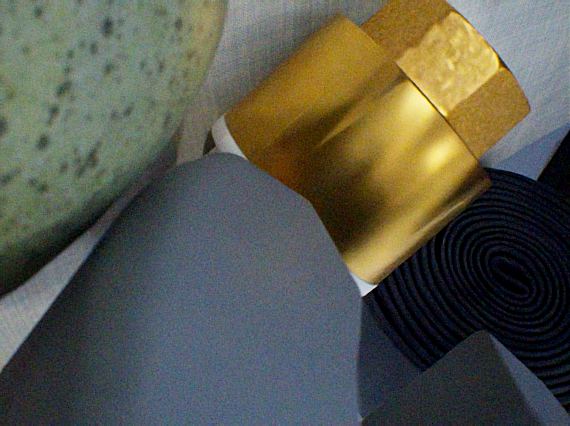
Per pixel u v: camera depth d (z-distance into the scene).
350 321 0.057
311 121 0.110
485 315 0.181
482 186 0.118
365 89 0.108
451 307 0.182
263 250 0.058
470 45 0.109
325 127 0.109
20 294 0.143
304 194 0.110
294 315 0.050
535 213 0.207
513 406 0.079
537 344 0.177
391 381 0.182
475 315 0.181
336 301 0.059
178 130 0.132
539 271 0.194
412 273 0.187
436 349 0.173
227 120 0.122
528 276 0.191
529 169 0.261
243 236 0.058
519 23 0.171
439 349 0.173
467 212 0.202
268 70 0.133
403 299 0.182
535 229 0.202
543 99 0.215
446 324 0.178
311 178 0.110
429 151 0.108
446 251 0.193
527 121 0.222
